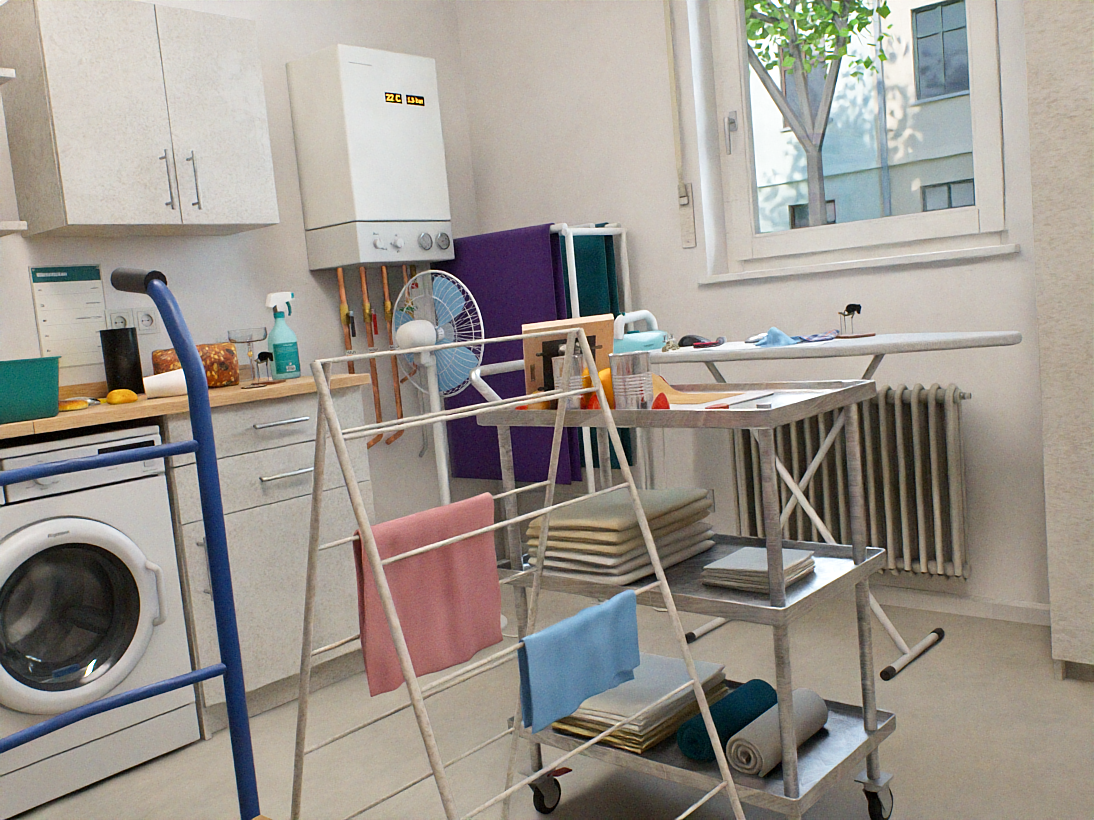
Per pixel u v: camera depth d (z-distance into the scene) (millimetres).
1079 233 2375
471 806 2198
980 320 2972
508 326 3663
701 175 3525
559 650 1475
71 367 3005
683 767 1852
